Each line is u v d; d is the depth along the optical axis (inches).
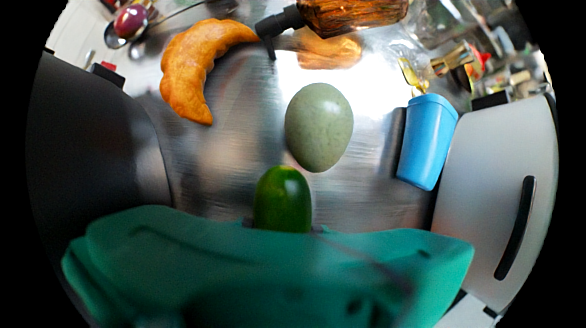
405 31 6.78
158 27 5.92
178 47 3.82
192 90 4.72
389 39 6.64
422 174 4.56
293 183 4.22
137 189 3.37
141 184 3.65
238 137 6.09
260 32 5.36
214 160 6.01
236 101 6.12
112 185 2.31
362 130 6.35
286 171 4.43
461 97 6.98
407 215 6.40
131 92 5.77
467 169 4.17
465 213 3.62
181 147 5.94
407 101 6.00
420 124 4.90
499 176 2.10
